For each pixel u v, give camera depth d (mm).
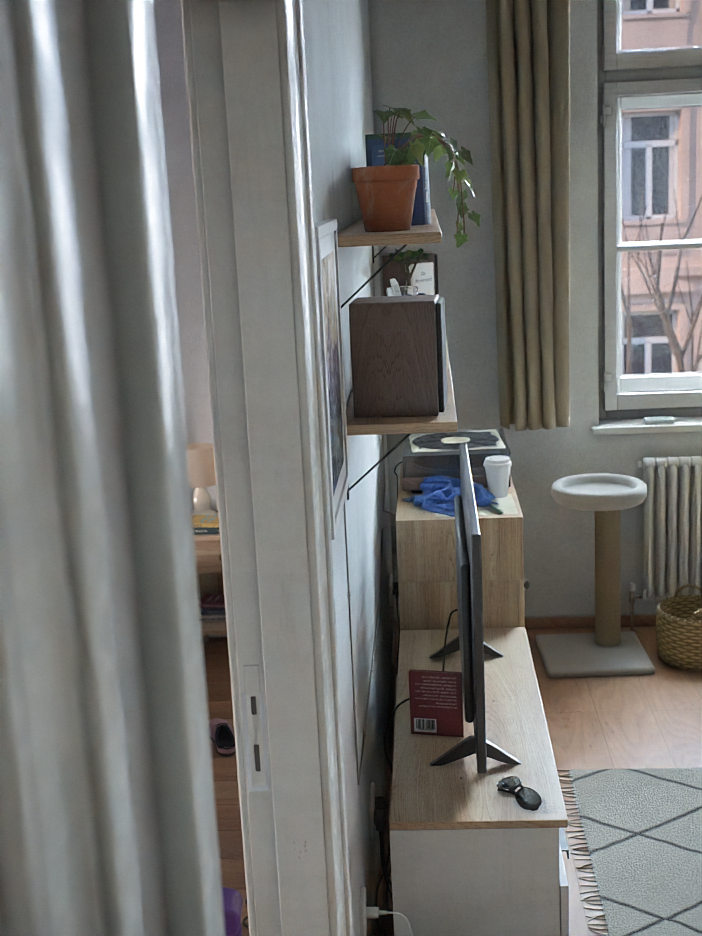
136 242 746
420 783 2898
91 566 601
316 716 1894
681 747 4050
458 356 4946
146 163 749
